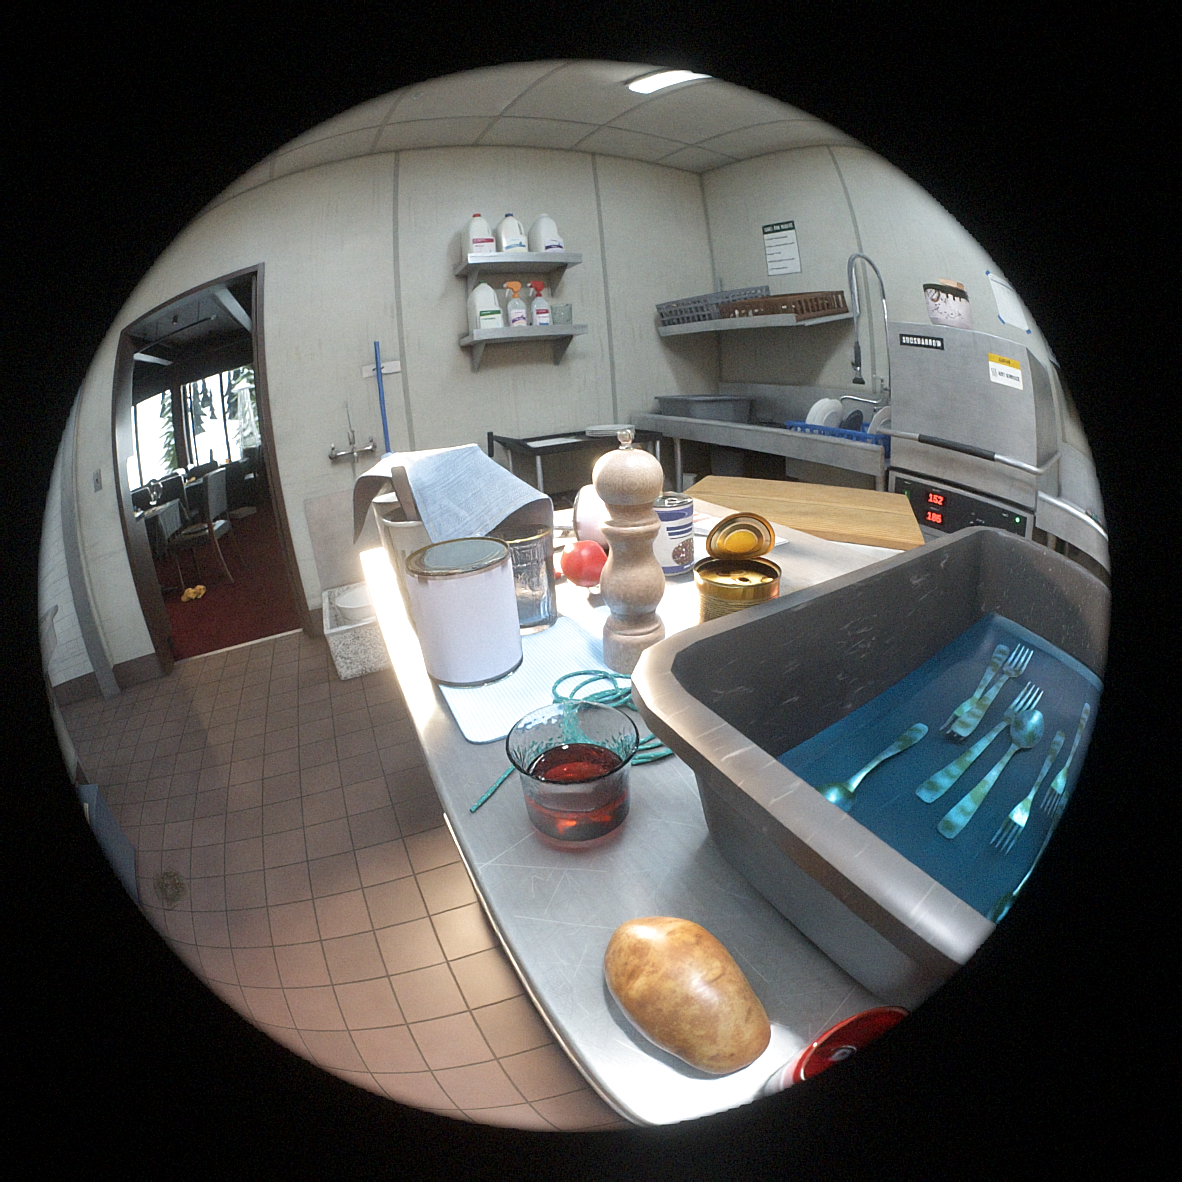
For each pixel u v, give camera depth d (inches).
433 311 96.58
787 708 13.35
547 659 21.21
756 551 20.12
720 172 100.94
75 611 75.22
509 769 15.21
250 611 124.61
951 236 53.25
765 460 107.02
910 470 65.44
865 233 74.64
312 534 100.89
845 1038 5.38
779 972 8.20
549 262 93.40
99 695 82.96
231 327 252.44
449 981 37.91
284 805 59.74
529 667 20.73
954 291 48.90
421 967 39.22
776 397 114.04
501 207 93.13
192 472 219.33
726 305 93.37
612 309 112.95
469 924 44.54
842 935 7.35
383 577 32.13
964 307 49.64
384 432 97.35
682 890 10.83
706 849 11.91
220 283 72.88
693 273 118.05
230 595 137.96
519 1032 32.73
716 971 6.84
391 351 95.96
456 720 17.81
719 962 7.03
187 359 241.91
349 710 81.11
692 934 7.68
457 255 93.91
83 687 79.76
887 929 4.81
